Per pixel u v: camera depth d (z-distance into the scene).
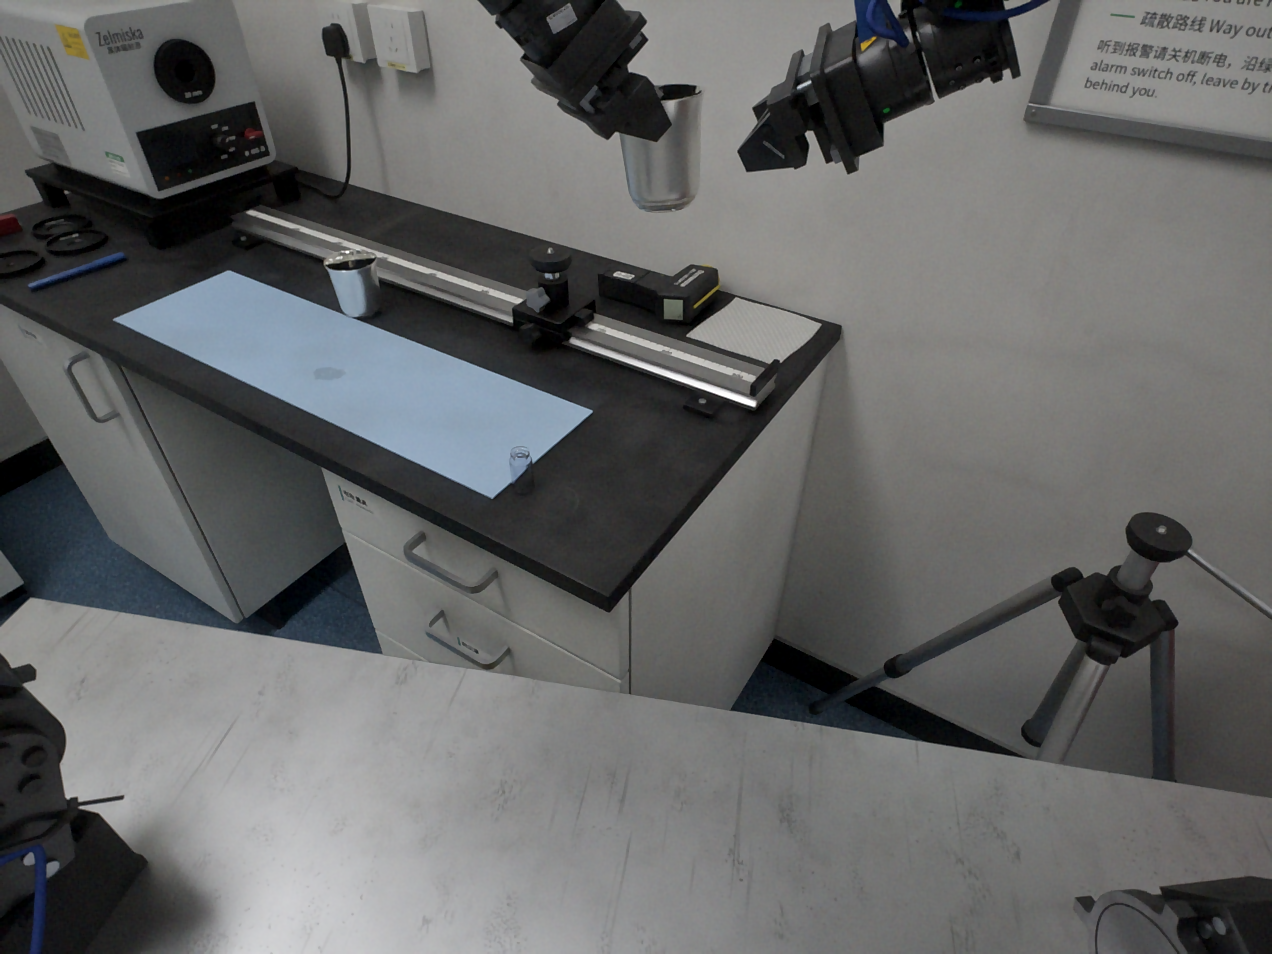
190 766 0.538
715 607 1.081
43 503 1.958
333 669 0.601
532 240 1.307
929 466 1.152
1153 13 0.739
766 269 1.118
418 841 0.500
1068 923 0.468
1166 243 0.840
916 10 0.481
